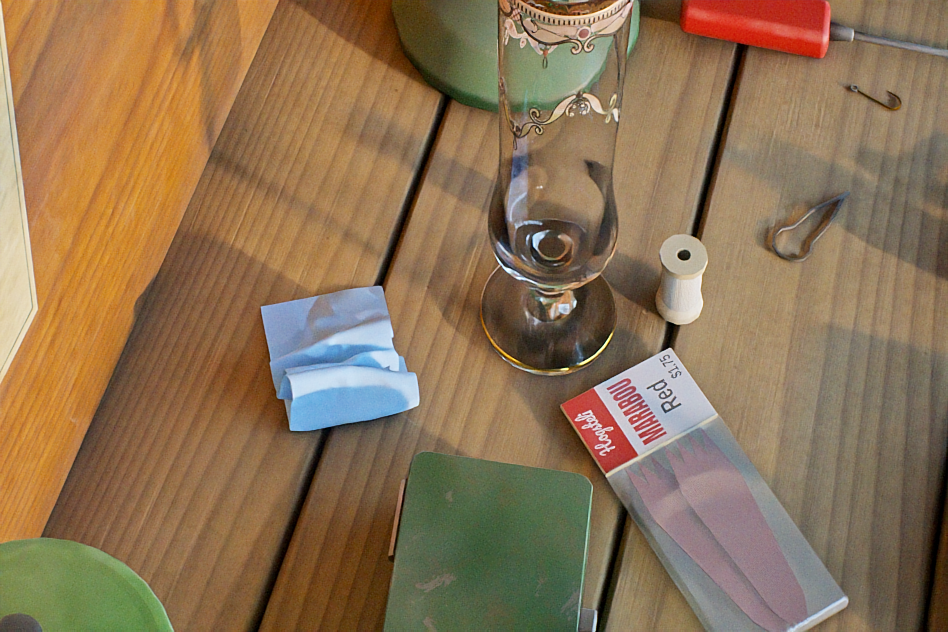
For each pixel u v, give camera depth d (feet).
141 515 3.650
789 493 3.701
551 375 3.843
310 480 3.733
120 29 3.569
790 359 3.877
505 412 3.795
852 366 3.870
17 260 3.308
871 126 4.231
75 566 2.935
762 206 4.098
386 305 3.932
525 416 3.790
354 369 3.745
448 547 3.489
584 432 3.752
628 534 3.647
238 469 3.711
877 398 3.827
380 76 4.290
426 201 4.092
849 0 4.447
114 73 3.577
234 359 3.855
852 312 3.945
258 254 4.005
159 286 3.954
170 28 3.804
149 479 3.695
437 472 3.578
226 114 4.197
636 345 3.891
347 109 4.234
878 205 4.105
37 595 2.901
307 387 3.712
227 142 4.175
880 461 3.745
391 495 3.684
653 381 3.822
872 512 3.680
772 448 3.757
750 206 4.098
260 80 4.278
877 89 4.293
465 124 4.215
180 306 3.926
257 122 4.208
